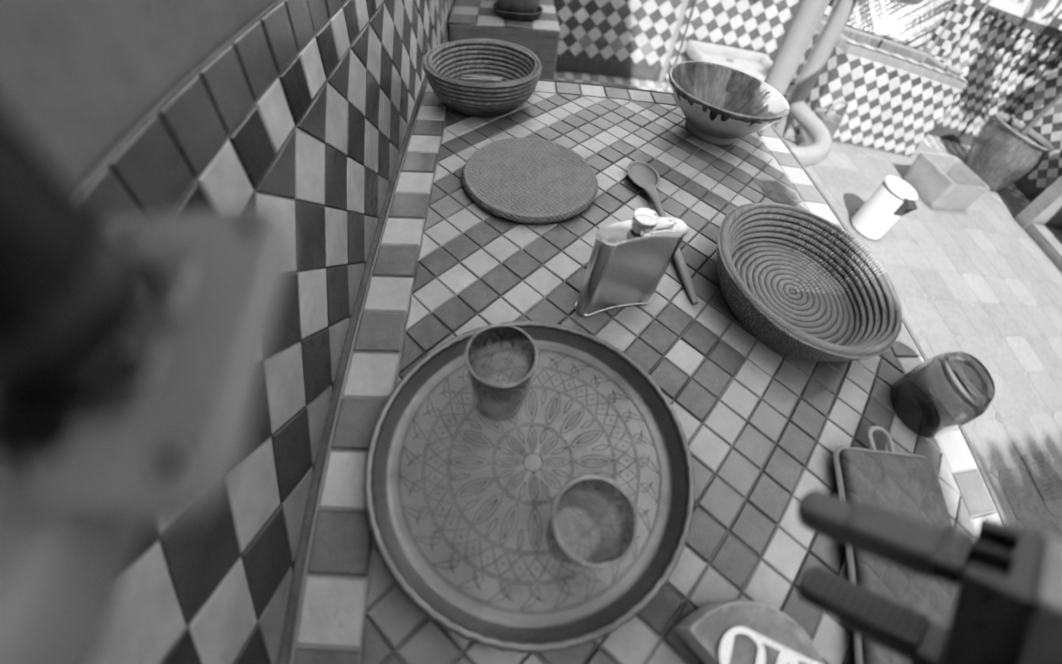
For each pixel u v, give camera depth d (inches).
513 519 12.61
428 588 11.10
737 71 28.18
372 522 11.50
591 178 22.74
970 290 67.42
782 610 11.60
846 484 13.52
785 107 25.42
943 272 69.37
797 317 18.28
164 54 7.75
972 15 79.90
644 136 27.08
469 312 17.21
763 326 16.71
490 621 10.84
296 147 14.41
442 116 26.21
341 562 11.44
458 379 15.27
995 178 91.57
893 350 18.33
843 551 12.73
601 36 91.85
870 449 14.56
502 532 12.36
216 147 9.81
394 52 26.70
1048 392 54.73
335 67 17.36
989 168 91.36
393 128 28.07
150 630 7.15
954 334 59.93
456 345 15.58
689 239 21.30
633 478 13.71
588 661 10.58
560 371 15.88
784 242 21.20
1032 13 77.85
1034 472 45.78
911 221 78.16
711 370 16.70
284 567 13.64
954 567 4.54
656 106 30.02
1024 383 55.35
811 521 6.53
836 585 6.89
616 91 30.82
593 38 92.18
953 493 14.16
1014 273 73.36
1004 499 43.32
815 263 20.70
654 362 16.66
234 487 11.05
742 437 15.06
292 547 14.40
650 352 16.92
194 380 2.14
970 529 13.27
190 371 2.17
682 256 19.86
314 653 9.98
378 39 22.99
